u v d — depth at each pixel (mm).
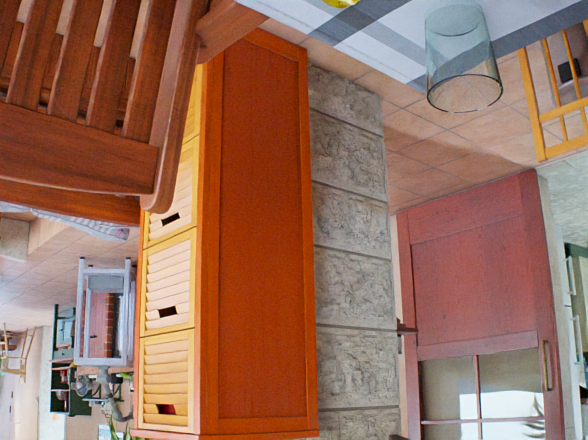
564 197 3551
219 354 1514
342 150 2096
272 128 1824
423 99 2367
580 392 4806
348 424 1819
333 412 1800
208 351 1490
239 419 1498
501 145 2801
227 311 1562
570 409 2850
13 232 4677
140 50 823
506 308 3057
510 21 600
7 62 1833
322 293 1881
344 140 2120
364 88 2278
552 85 1543
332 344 1853
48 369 9000
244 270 1630
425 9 586
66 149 741
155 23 837
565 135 1399
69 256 4770
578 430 3569
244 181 1704
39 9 719
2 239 4602
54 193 1791
